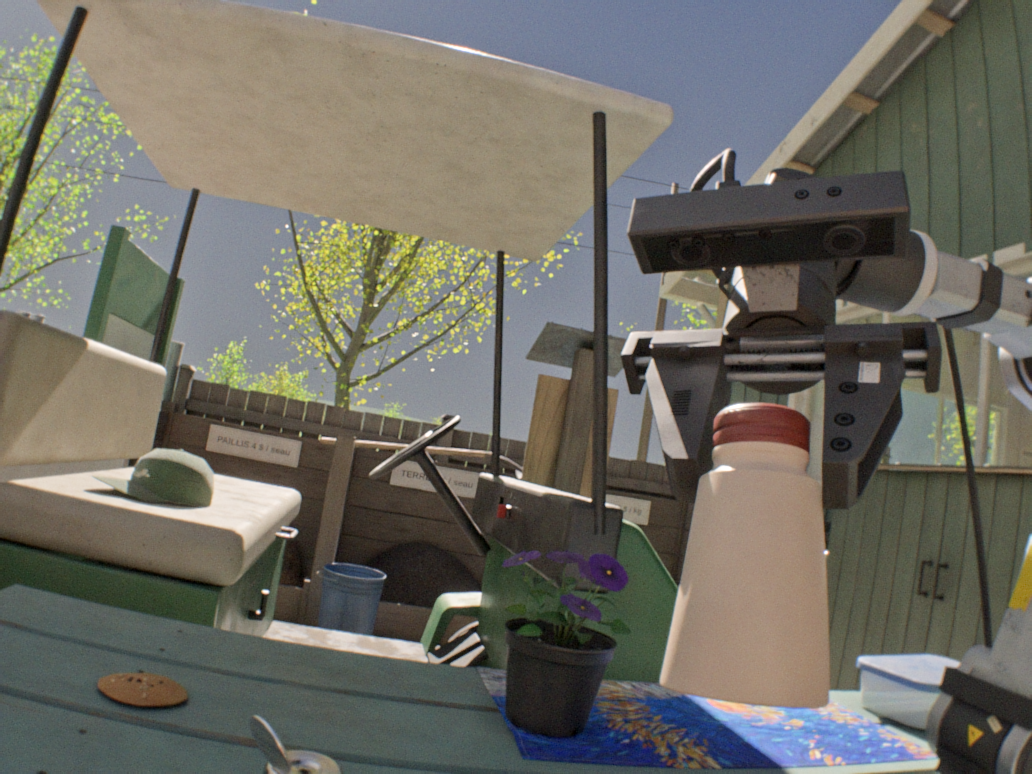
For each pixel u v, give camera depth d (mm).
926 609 1876
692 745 648
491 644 1938
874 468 248
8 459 1218
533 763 562
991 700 372
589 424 2553
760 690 198
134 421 1948
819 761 626
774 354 303
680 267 312
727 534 226
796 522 221
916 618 1908
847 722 763
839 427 244
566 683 623
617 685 830
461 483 4369
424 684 728
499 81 1338
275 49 1329
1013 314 389
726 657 207
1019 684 366
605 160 1377
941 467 1894
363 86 1442
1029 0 2332
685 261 306
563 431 2595
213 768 444
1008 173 2440
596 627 1424
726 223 282
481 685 758
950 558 1831
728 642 209
